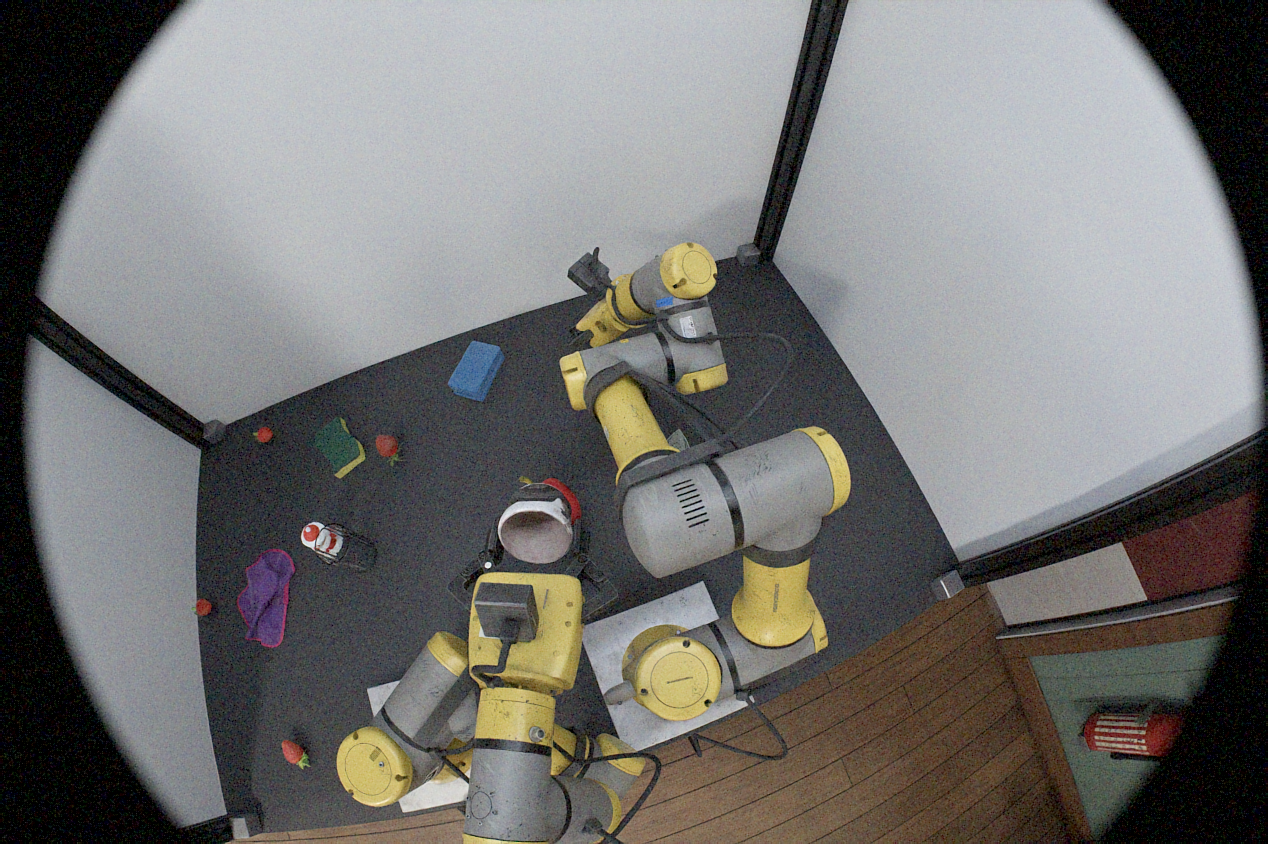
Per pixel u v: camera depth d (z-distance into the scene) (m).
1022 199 0.401
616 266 0.905
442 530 0.709
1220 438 0.248
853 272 0.757
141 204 0.376
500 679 0.319
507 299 0.868
